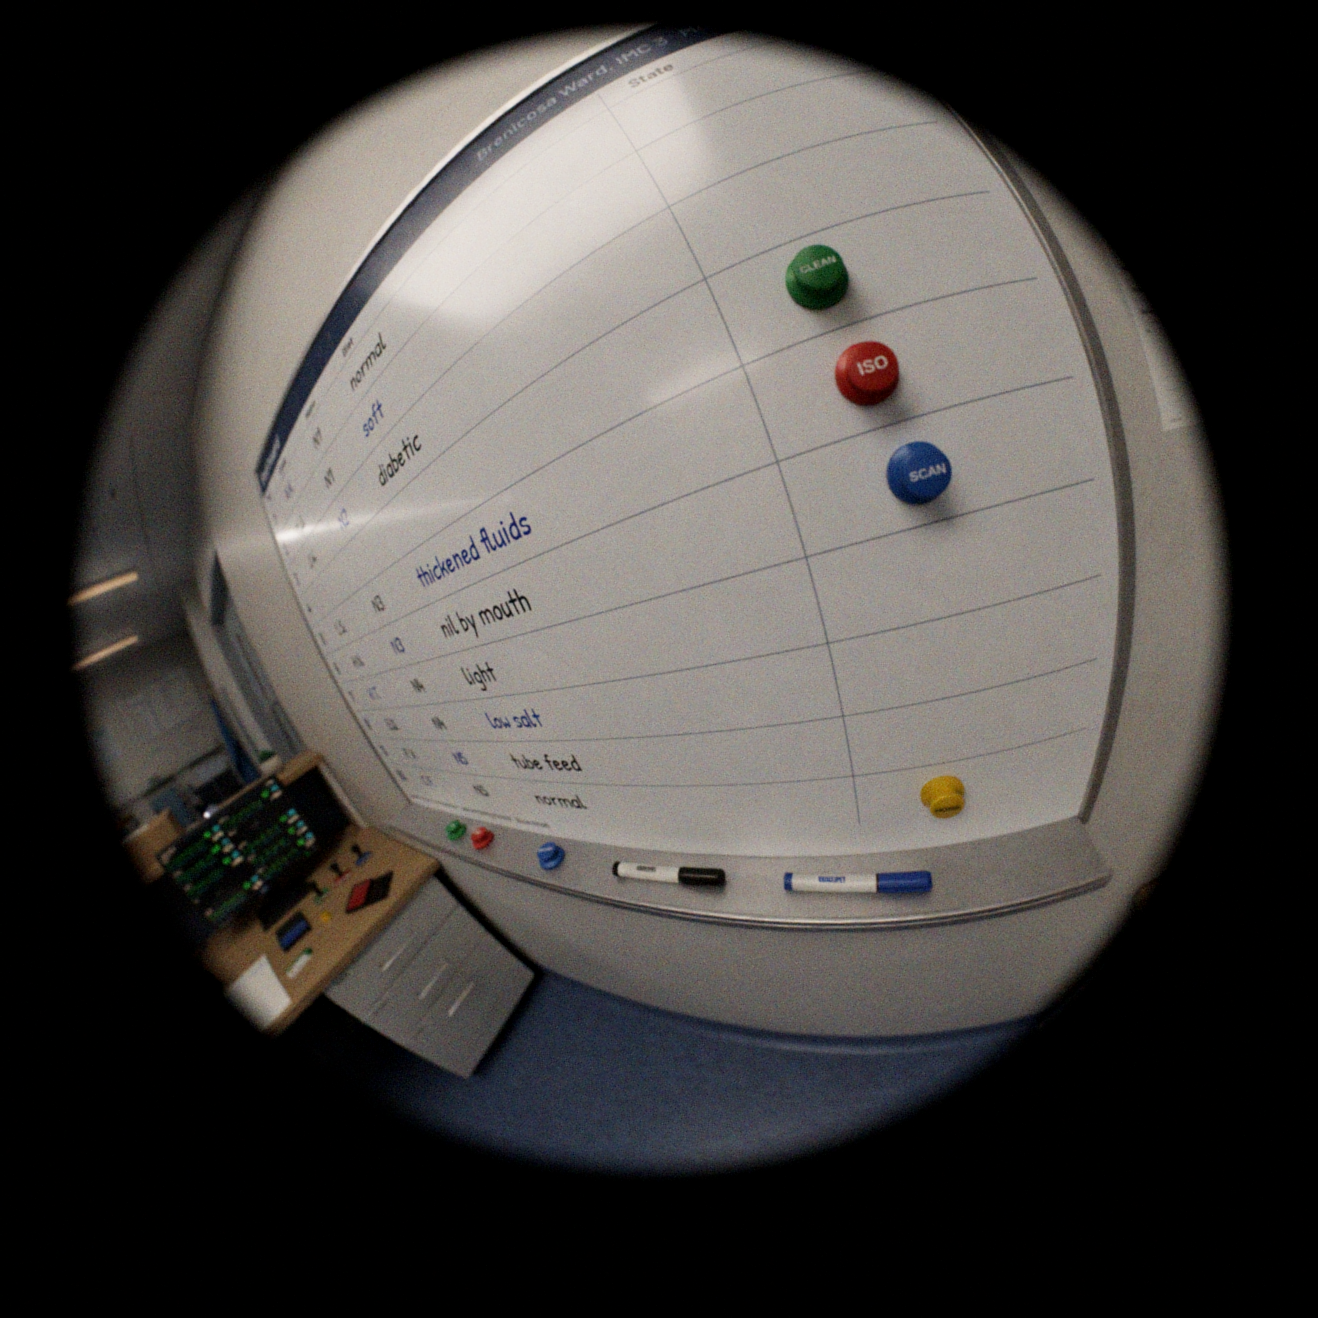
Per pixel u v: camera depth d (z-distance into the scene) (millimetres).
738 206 157
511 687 371
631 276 196
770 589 237
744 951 443
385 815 871
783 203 148
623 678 309
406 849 873
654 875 338
